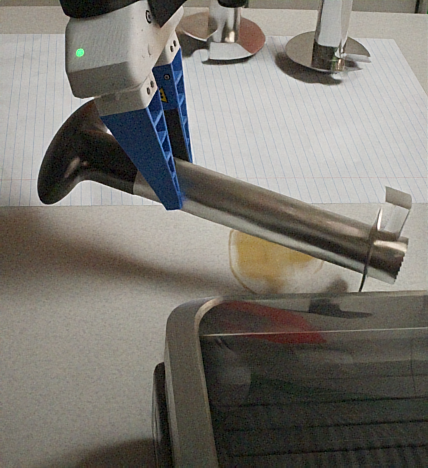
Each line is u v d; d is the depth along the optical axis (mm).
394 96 917
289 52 939
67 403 582
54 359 611
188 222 735
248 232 633
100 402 585
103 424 571
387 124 874
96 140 635
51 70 911
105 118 574
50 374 600
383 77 947
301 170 803
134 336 633
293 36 1005
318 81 930
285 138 841
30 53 936
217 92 898
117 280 676
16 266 680
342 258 621
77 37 552
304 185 785
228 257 705
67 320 640
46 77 900
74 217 731
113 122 576
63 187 620
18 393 585
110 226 725
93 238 712
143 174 610
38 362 607
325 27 913
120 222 730
